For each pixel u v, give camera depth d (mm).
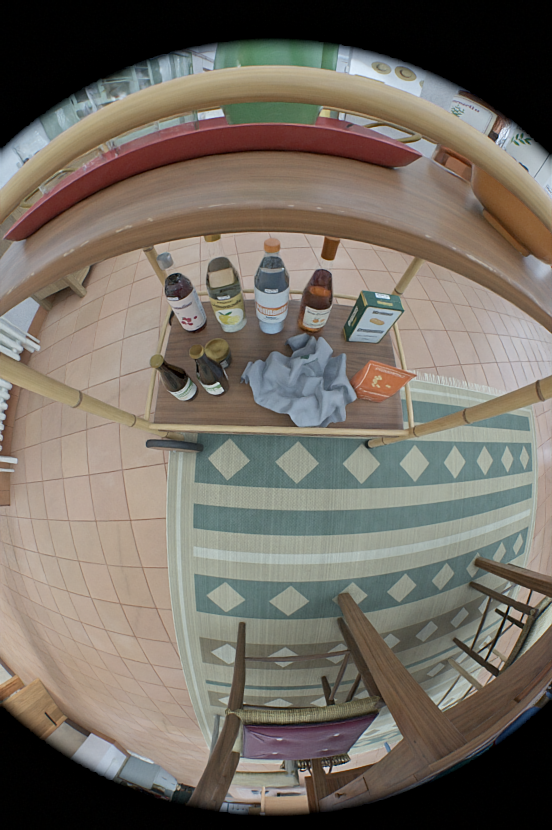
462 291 956
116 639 591
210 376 445
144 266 945
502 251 53
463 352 864
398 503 736
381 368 414
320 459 764
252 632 639
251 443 772
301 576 689
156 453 765
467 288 968
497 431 789
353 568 693
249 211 50
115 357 837
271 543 712
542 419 812
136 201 51
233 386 560
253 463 760
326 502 738
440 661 550
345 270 931
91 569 664
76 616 595
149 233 53
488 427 792
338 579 685
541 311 51
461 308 924
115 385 812
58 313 909
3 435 689
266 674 588
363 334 544
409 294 917
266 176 52
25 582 592
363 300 433
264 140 53
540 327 987
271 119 65
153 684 534
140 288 911
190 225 53
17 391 791
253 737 166
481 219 61
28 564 626
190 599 662
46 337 876
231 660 604
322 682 542
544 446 778
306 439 776
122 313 882
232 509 732
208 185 51
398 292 497
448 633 596
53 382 204
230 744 119
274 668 597
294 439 776
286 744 155
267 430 492
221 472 754
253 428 492
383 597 665
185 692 537
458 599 638
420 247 54
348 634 533
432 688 488
